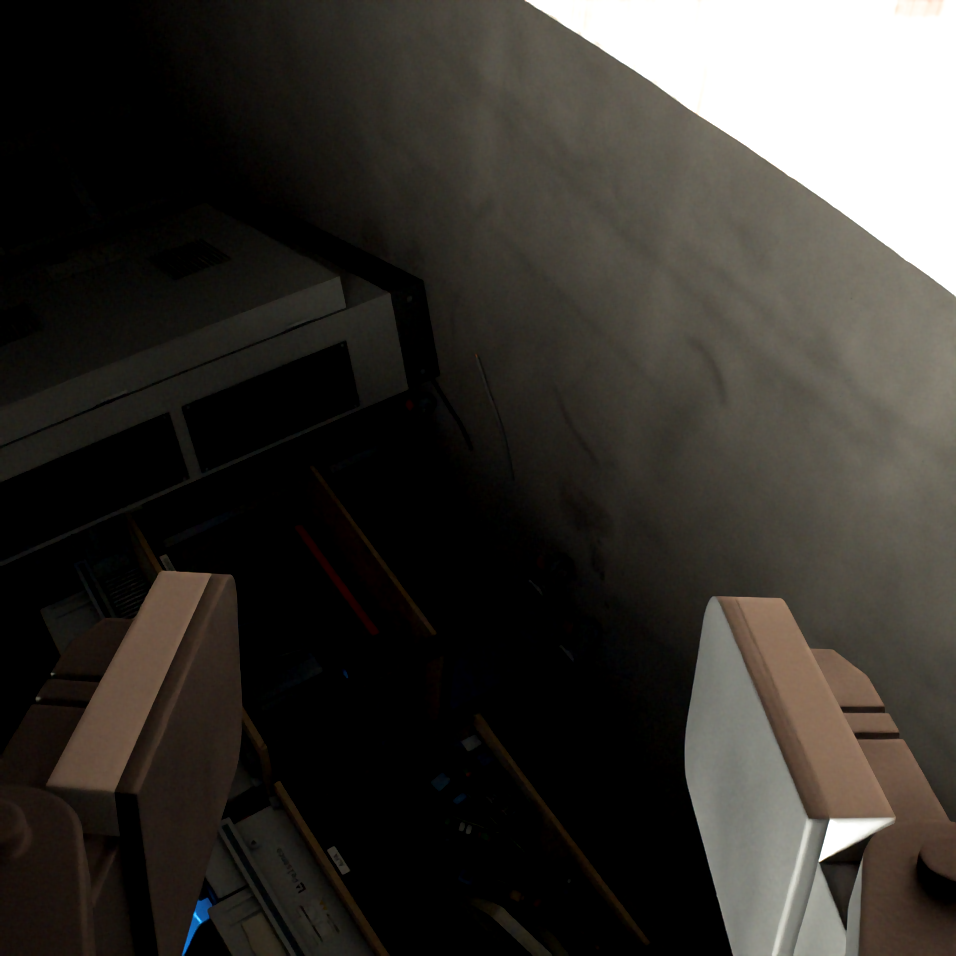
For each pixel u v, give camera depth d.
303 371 2.479
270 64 2.827
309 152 2.837
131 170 4.508
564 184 1.939
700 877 2.586
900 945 0.062
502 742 2.317
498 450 2.594
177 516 2.520
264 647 3.102
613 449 2.161
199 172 3.708
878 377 1.488
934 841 0.069
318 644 3.010
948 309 1.335
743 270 1.637
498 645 3.087
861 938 0.063
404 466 3.148
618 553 2.307
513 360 2.359
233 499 2.567
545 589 2.460
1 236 6.347
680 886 2.704
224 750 0.106
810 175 0.360
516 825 2.298
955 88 0.297
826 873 0.076
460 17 1.994
